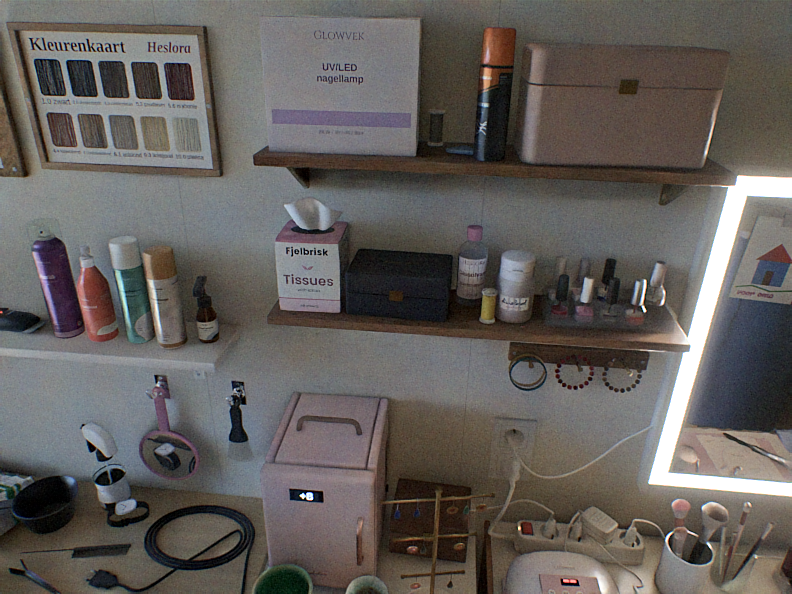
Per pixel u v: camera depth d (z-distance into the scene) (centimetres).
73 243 110.1
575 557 109.3
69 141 100.9
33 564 114.9
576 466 120.0
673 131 77.5
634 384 107.0
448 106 92.3
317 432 104.3
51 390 126.3
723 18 83.2
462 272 96.9
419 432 120.6
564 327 93.3
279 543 101.6
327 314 95.9
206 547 119.3
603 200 96.1
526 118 79.4
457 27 87.3
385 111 82.0
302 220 94.8
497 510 127.5
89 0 91.2
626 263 100.3
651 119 77.1
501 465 119.6
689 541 112.4
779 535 122.1
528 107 78.6
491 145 80.9
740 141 90.0
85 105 97.9
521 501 119.0
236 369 118.7
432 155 85.5
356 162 82.6
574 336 90.9
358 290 93.7
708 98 75.5
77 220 108.0
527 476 121.4
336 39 78.4
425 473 125.1
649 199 95.2
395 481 127.0
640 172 79.0
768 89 86.5
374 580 102.1
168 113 96.9
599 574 106.2
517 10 85.5
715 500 120.0
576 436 116.8
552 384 112.2
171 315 101.8
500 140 80.9
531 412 115.5
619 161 79.7
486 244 101.5
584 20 85.1
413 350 112.3
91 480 136.9
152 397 117.6
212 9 89.9
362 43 78.4
